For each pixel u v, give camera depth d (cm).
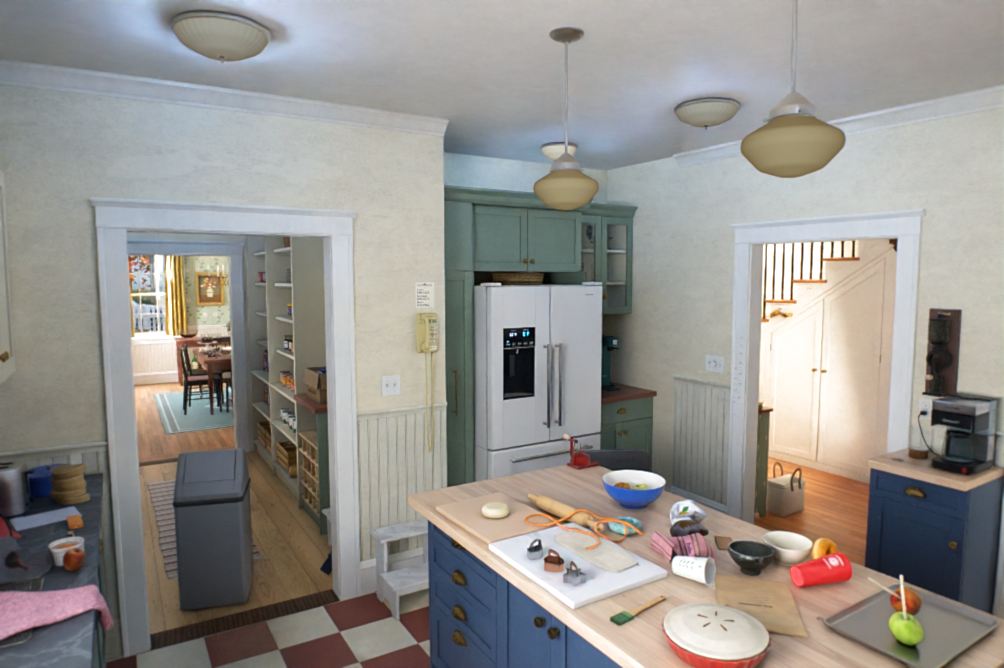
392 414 365.6
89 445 286.3
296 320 486.9
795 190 393.5
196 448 672.8
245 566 348.9
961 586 286.7
